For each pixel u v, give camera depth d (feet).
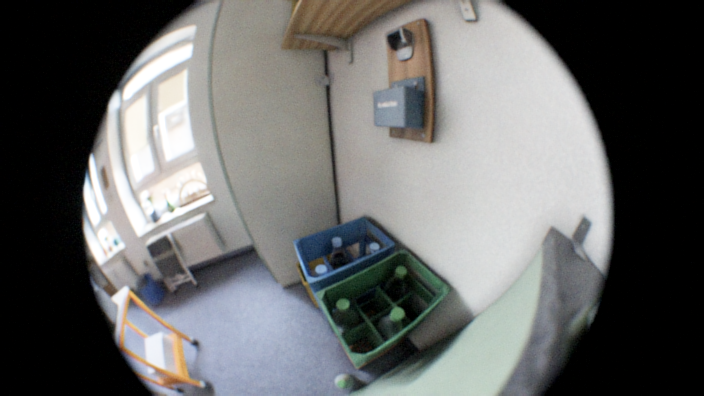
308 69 1.537
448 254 1.112
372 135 1.497
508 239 0.620
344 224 1.960
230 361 1.563
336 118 2.007
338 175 2.594
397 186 1.449
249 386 1.237
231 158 1.673
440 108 0.765
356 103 1.501
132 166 1.277
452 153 0.840
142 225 1.993
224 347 1.784
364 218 2.041
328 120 2.246
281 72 1.398
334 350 2.127
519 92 0.269
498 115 0.457
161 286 2.445
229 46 0.755
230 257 4.101
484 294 0.817
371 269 1.362
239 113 1.436
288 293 3.192
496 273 0.719
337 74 1.546
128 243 1.399
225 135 1.477
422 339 1.706
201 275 3.318
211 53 0.670
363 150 1.735
